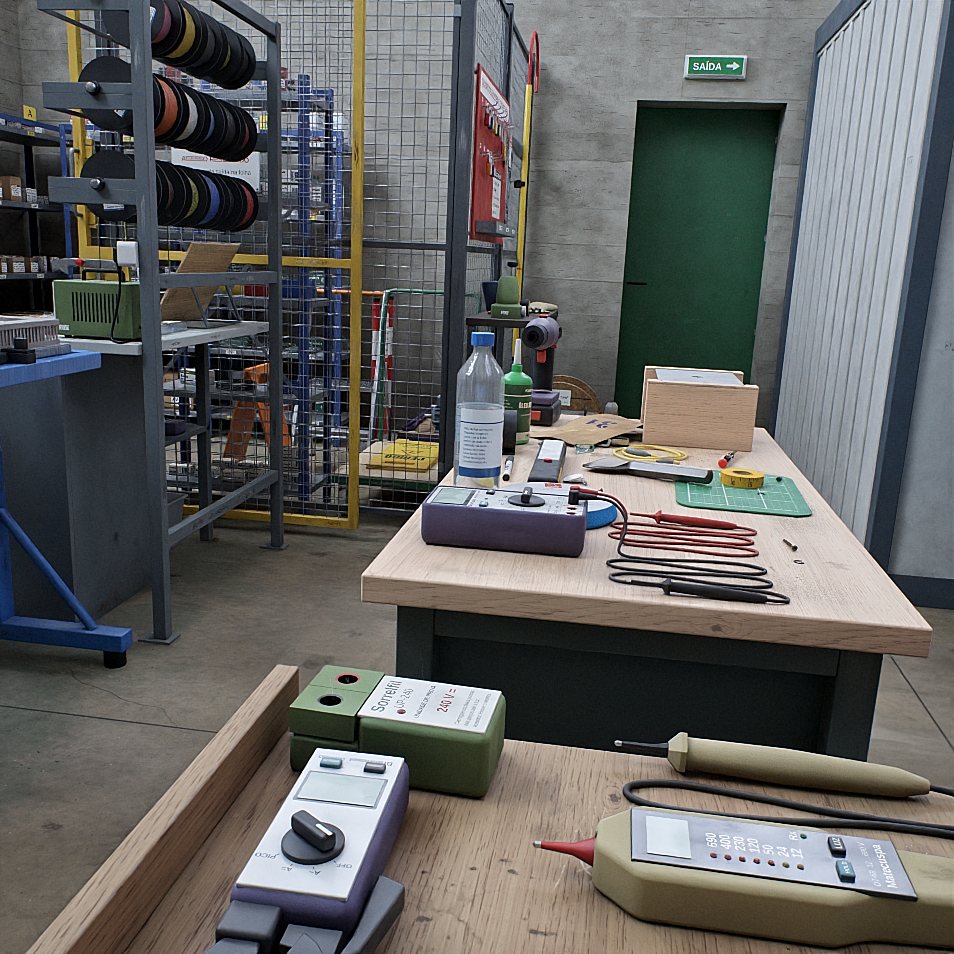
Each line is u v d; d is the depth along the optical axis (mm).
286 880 470
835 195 4418
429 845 566
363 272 5824
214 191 3001
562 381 5456
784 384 5304
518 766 659
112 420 2884
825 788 641
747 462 1537
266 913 456
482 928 498
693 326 5868
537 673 993
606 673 981
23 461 2676
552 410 1777
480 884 533
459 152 3451
